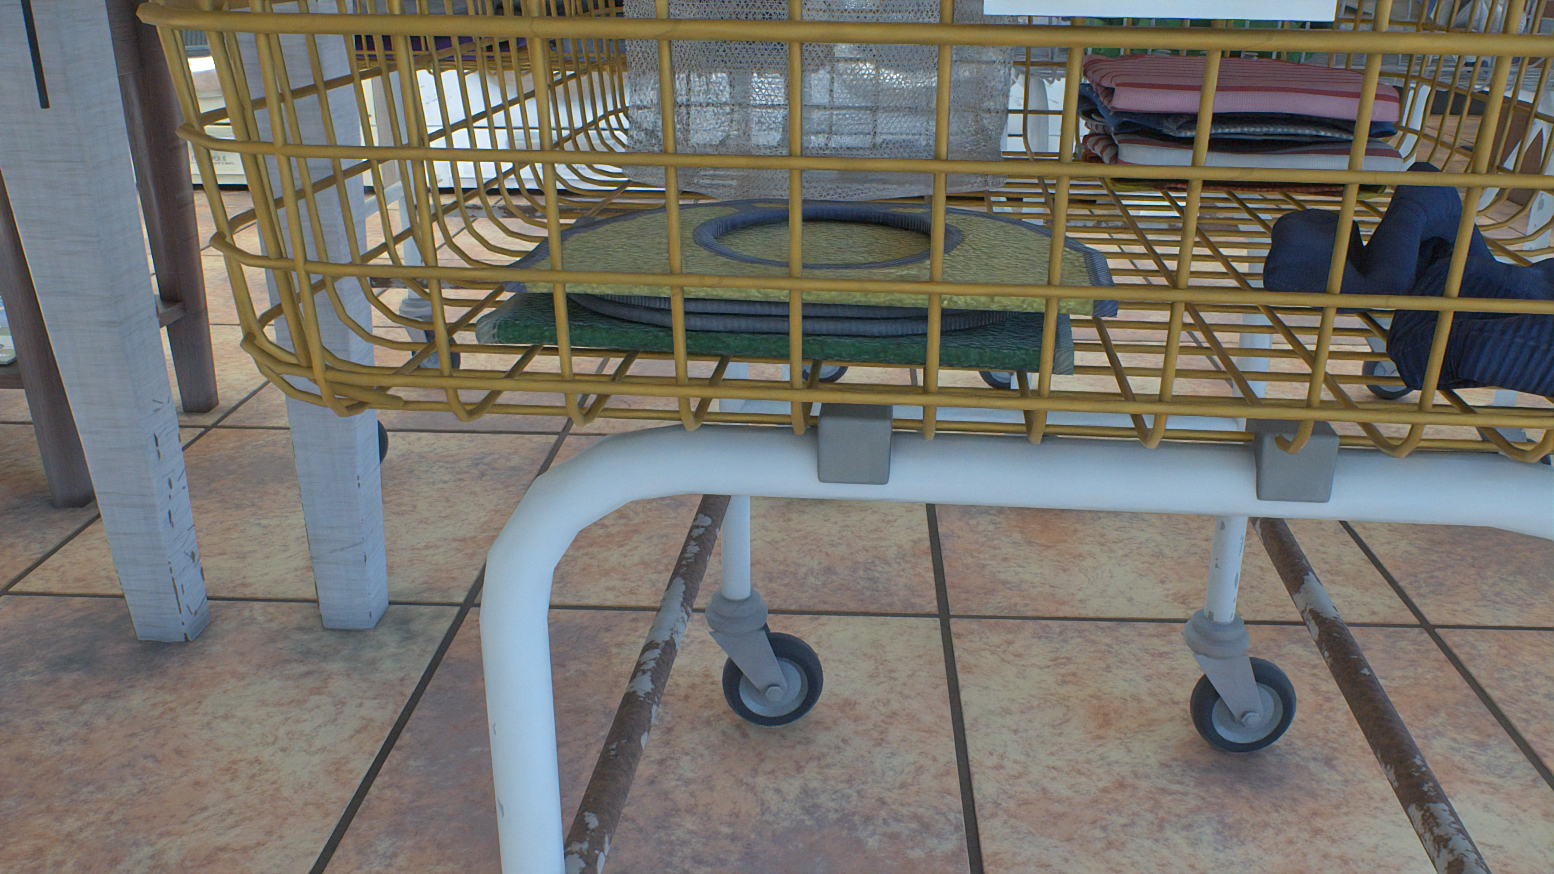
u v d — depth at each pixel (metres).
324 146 0.343
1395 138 4.091
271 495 1.477
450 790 0.982
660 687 0.671
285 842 0.924
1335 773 1.013
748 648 1.023
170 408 1.133
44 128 0.990
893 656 1.168
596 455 0.412
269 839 0.926
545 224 0.662
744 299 0.436
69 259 1.031
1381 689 0.669
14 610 1.226
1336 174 0.325
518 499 1.475
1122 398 0.431
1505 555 1.369
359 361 1.114
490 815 0.955
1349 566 1.342
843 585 1.293
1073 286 0.344
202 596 1.197
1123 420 0.943
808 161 0.334
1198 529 1.421
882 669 1.148
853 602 1.261
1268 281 0.506
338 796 0.973
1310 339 2.081
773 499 1.483
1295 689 1.124
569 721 1.068
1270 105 0.652
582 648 1.175
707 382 0.440
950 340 0.441
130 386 1.074
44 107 0.823
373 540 1.183
